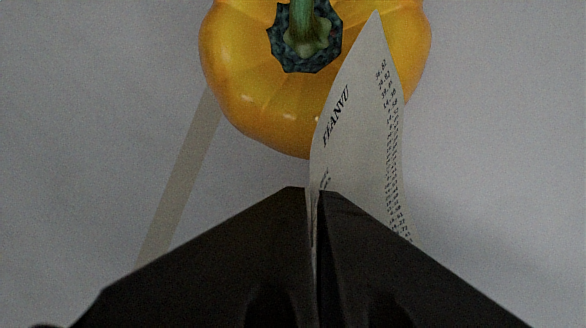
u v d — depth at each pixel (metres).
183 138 0.262
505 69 0.236
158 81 0.263
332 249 0.092
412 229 0.225
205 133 0.259
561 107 0.233
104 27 0.267
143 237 0.266
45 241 0.275
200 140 0.260
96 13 0.268
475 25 0.238
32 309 0.277
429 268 0.090
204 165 0.260
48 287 0.275
